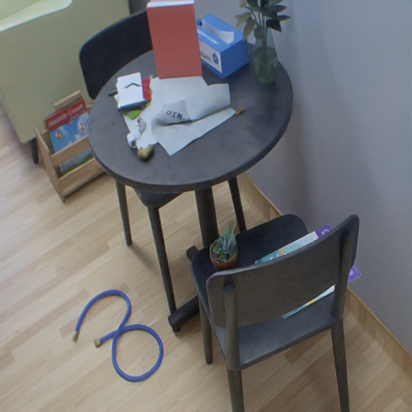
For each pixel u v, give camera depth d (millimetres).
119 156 1703
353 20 1623
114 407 2097
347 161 1923
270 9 1699
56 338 2289
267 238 1913
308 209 2274
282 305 1492
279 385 2131
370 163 1821
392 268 1941
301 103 2022
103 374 2182
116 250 2564
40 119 2823
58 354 2243
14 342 2283
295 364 2182
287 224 1946
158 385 2147
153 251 2552
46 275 2492
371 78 1658
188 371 2180
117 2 2825
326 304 1742
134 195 2776
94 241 2603
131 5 3056
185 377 2164
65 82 2826
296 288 1473
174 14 1807
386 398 2083
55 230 2657
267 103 1829
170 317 2263
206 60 1952
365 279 2115
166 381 2156
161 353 2211
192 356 2219
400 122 1627
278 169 2356
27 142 3079
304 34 1847
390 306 2042
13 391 2147
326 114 1920
